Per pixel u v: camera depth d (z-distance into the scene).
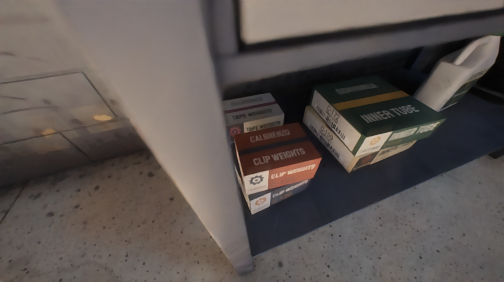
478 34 0.144
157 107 0.078
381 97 0.536
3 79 0.499
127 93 0.070
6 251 0.546
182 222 0.599
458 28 0.130
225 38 0.080
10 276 0.502
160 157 0.099
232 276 0.494
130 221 0.604
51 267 0.515
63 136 0.659
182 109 0.083
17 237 0.574
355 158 0.478
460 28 0.131
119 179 0.723
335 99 0.532
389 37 0.113
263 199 0.405
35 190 0.694
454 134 0.626
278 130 0.424
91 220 0.609
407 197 0.649
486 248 0.532
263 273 0.498
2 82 0.503
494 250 0.528
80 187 0.700
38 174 0.723
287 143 0.394
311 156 0.366
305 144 0.391
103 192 0.683
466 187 0.673
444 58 0.624
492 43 0.586
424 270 0.497
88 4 0.051
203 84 0.079
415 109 0.491
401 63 1.051
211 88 0.081
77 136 0.676
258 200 0.397
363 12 0.093
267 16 0.078
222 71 0.090
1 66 0.478
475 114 0.704
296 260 0.518
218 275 0.496
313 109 0.621
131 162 0.784
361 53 0.114
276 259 0.521
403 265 0.506
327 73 0.901
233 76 0.094
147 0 0.054
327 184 0.495
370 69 0.990
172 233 0.575
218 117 0.094
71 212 0.629
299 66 0.104
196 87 0.079
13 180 0.703
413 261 0.512
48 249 0.548
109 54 0.060
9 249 0.550
